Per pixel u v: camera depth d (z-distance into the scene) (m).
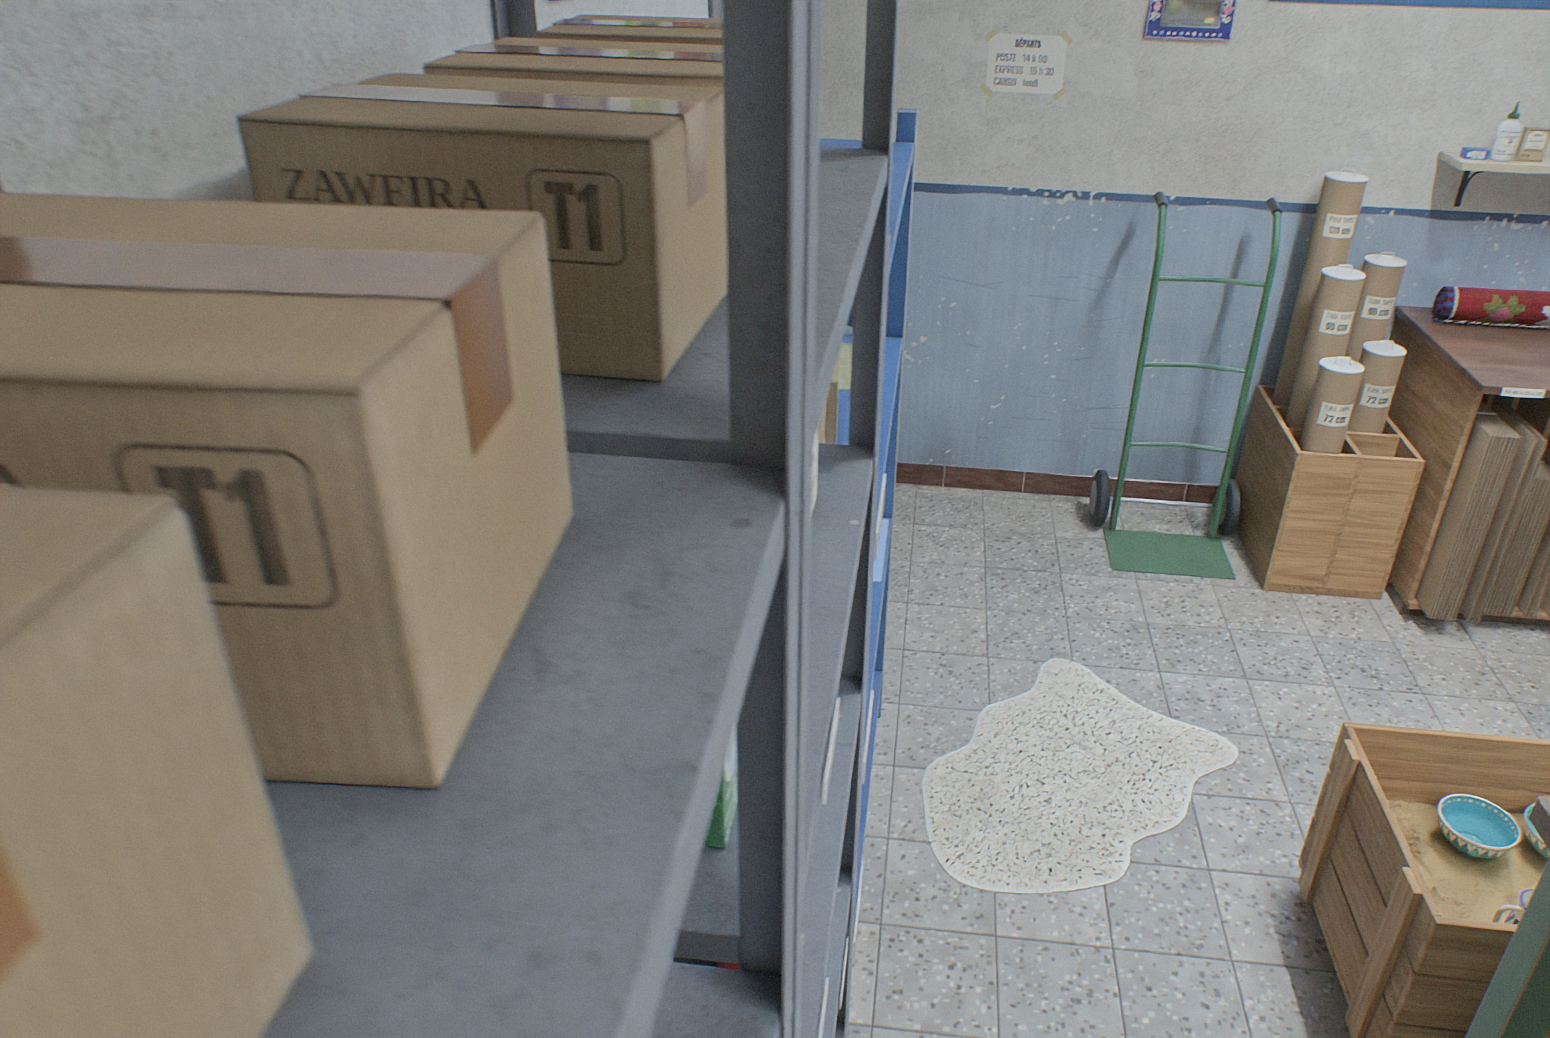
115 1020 0.218
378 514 0.301
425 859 0.325
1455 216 3.490
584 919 0.307
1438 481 3.268
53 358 0.292
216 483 0.297
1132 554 3.739
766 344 0.525
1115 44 3.365
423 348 0.322
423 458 0.325
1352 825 2.209
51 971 0.200
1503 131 3.247
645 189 0.591
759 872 0.694
